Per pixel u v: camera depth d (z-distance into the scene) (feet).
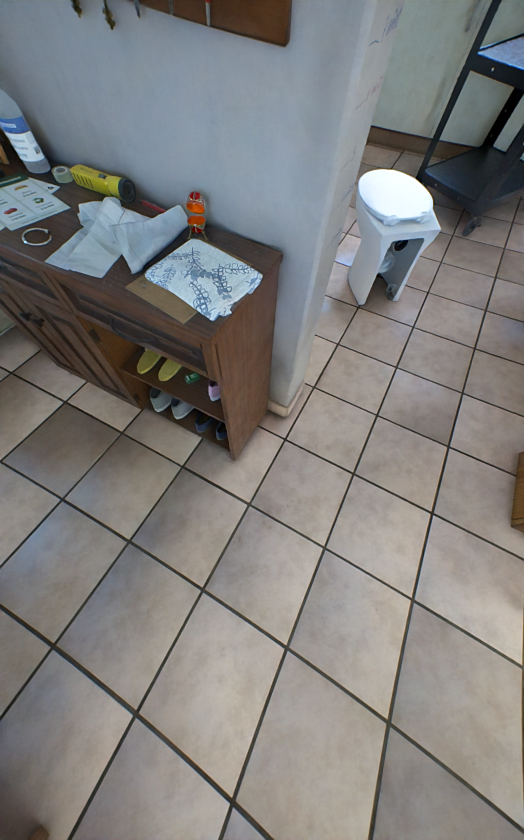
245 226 2.428
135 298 2.077
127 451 4.291
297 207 2.119
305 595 3.504
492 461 4.388
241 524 3.851
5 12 2.192
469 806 2.850
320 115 1.707
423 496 4.104
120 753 2.904
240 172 2.133
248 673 3.164
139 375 3.509
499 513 4.034
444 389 4.985
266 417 4.628
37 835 2.667
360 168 8.539
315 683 3.146
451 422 4.683
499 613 3.503
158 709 3.031
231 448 3.867
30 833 2.725
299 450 4.374
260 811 2.772
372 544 3.787
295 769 2.881
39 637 3.283
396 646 3.313
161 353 2.496
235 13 1.566
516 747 3.028
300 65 1.611
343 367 5.155
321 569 3.632
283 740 2.957
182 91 1.957
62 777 2.846
